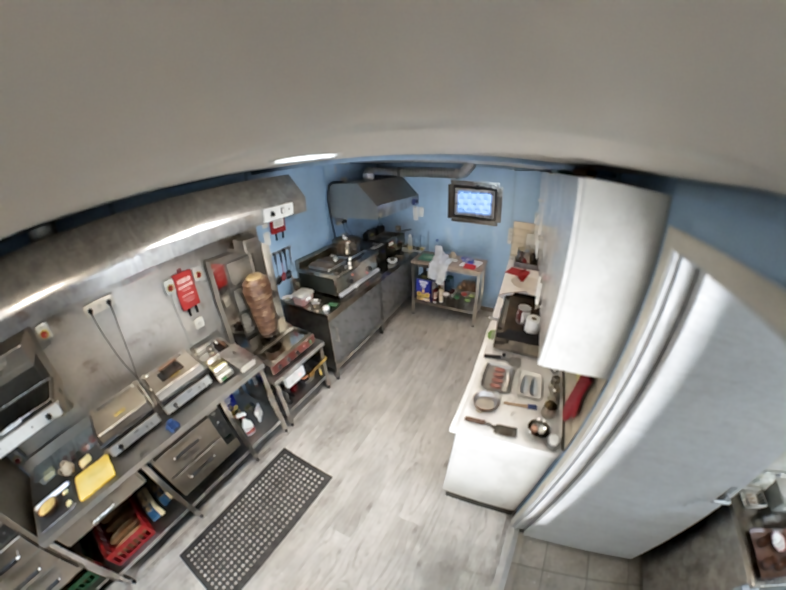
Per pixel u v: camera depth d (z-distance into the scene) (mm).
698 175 310
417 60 106
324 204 3144
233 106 146
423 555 1318
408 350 3378
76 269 715
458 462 1464
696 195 392
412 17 65
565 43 67
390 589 1117
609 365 821
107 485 824
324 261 2950
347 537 1441
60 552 469
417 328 3805
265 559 1228
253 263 2238
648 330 632
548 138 347
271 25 61
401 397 2690
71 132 79
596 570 985
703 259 378
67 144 90
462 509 1605
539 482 1272
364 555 1327
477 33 73
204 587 955
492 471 1367
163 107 106
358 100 186
